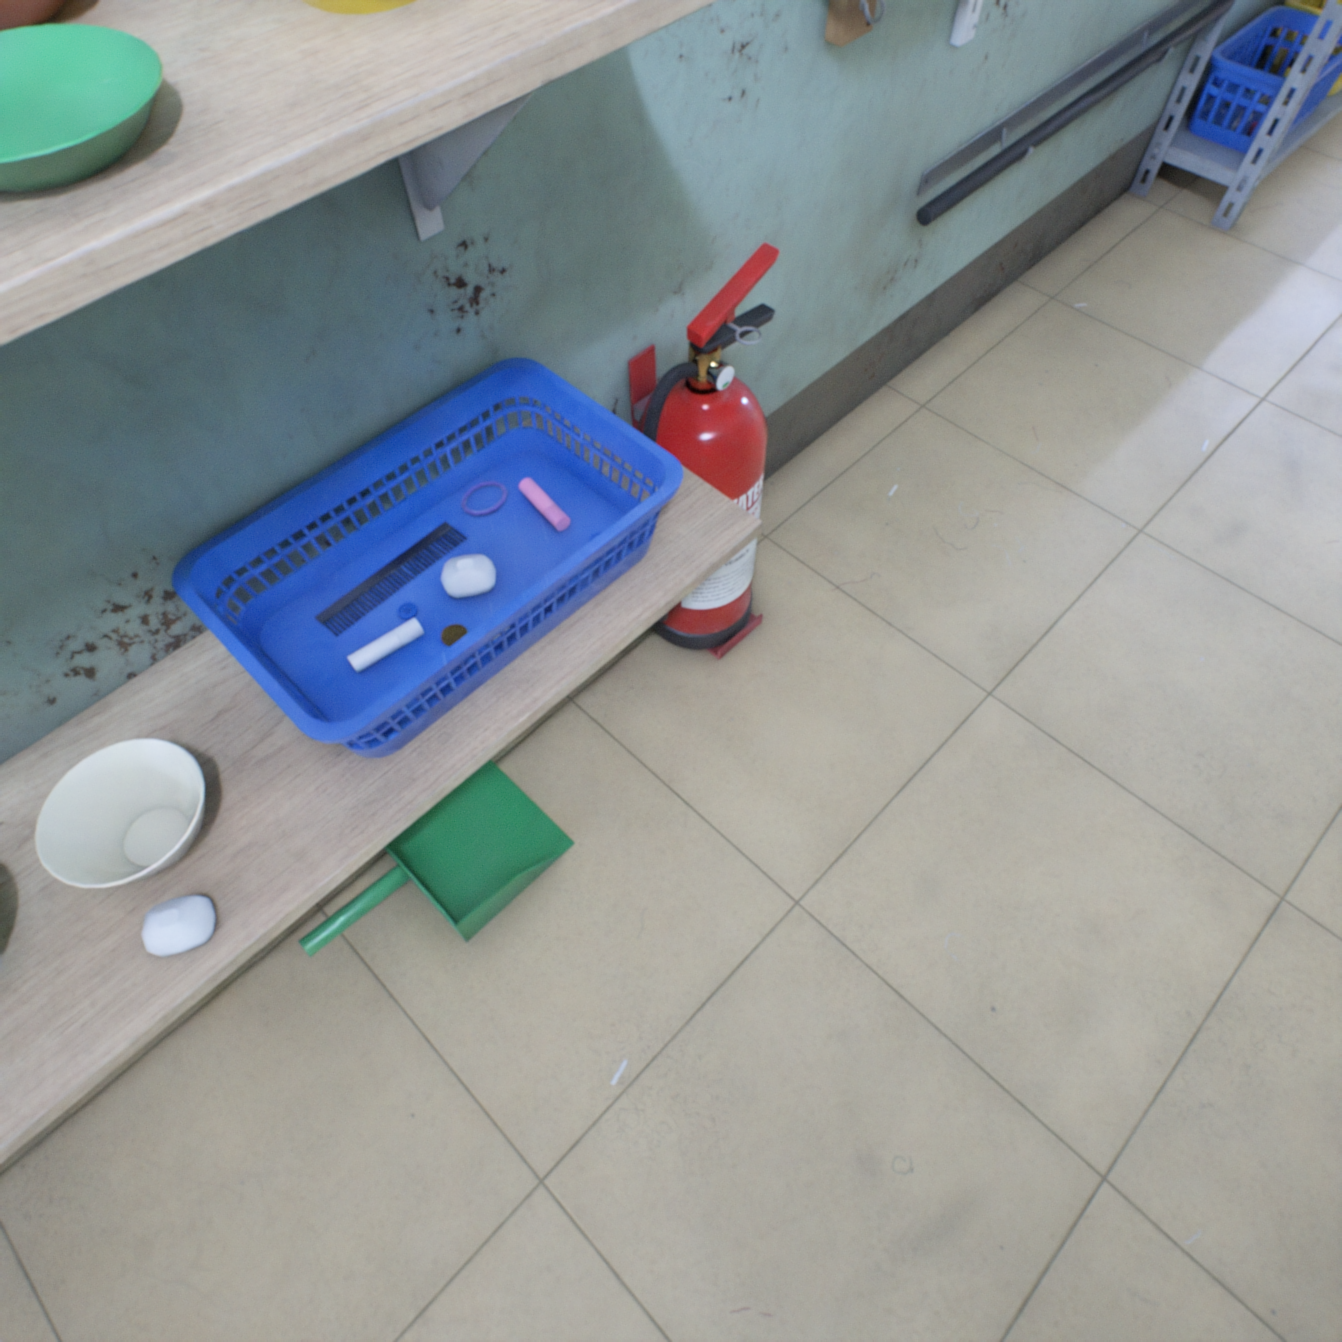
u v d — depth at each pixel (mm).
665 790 1130
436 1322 842
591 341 922
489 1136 924
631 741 1168
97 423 611
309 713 656
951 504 1381
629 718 1187
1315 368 1532
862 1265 860
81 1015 612
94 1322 847
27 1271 870
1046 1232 872
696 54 797
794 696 1201
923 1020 978
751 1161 908
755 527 838
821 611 1276
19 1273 869
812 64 915
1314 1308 838
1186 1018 975
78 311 561
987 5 1077
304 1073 960
